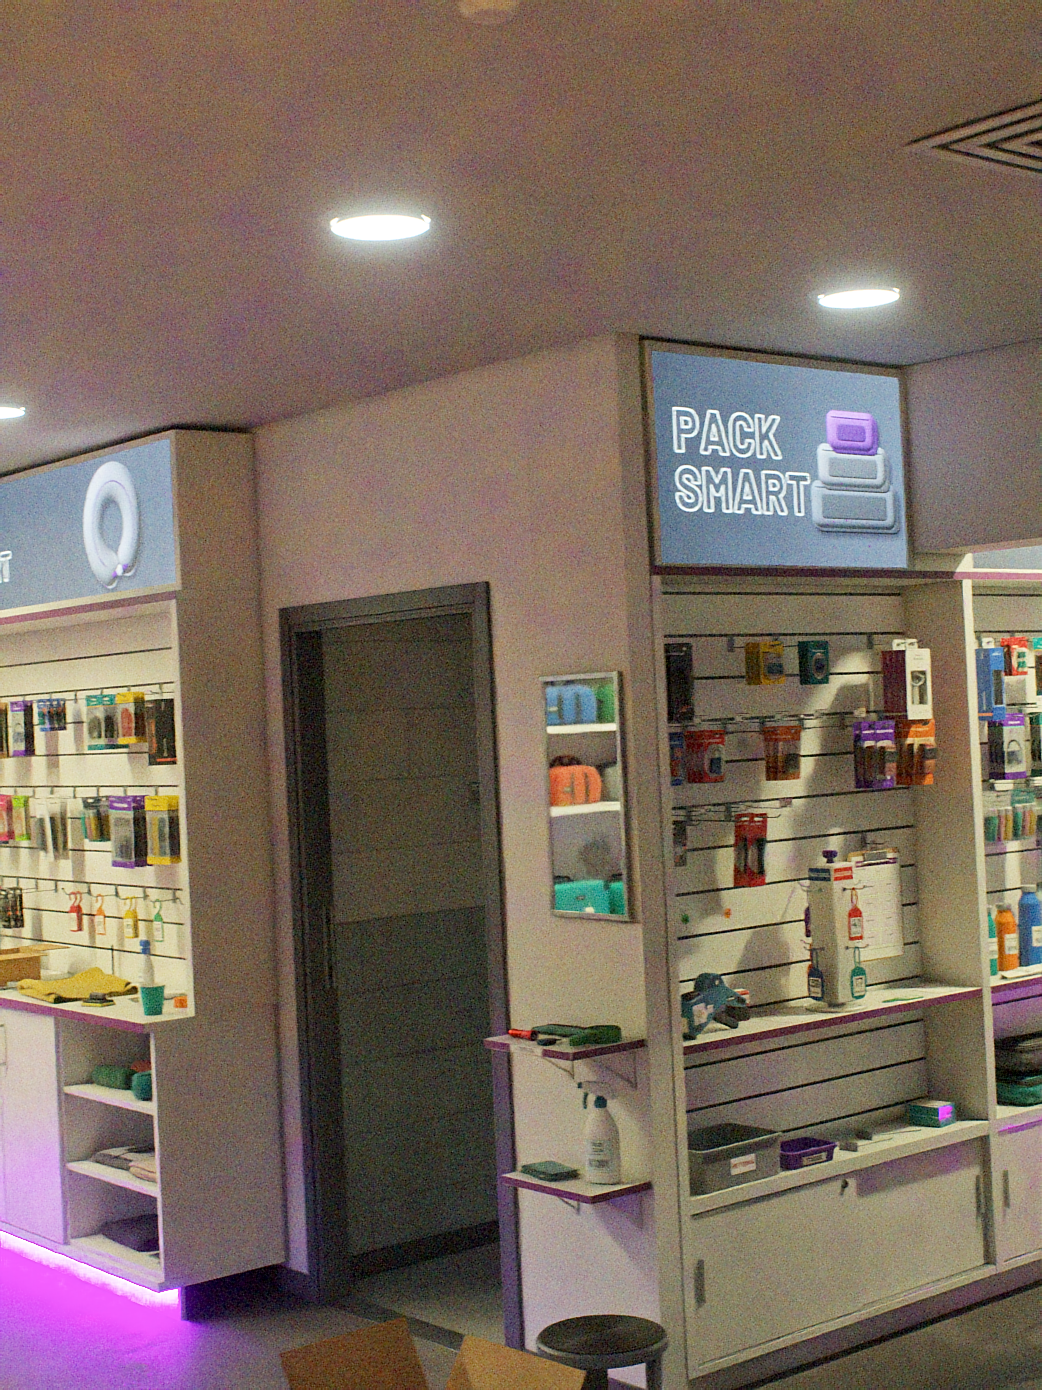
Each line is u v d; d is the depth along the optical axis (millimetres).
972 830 5748
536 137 3235
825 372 5416
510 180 3488
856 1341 5423
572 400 5044
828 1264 5285
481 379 5328
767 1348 5118
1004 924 6038
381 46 2766
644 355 4982
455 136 3209
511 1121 5303
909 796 5901
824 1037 5624
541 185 3530
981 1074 5747
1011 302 4779
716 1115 5341
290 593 6078
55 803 7106
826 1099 5619
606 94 3027
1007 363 5347
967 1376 5135
